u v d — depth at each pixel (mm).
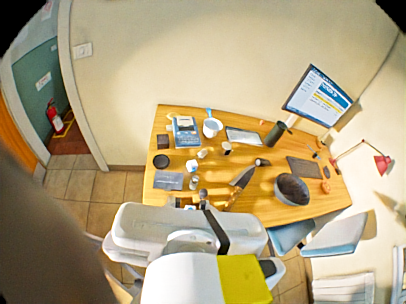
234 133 764
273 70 626
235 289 82
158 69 573
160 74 600
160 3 274
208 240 151
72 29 196
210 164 631
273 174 705
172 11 324
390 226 458
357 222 524
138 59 498
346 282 637
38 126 828
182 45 485
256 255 162
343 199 810
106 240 132
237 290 81
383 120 514
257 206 588
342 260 828
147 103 737
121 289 398
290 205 629
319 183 793
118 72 523
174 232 149
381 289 318
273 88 733
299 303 992
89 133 788
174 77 631
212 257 107
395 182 460
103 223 985
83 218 936
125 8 243
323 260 1033
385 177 554
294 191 683
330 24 285
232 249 149
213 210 227
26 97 469
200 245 152
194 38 462
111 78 538
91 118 707
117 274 826
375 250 538
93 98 597
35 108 686
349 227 547
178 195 525
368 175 711
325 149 1070
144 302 72
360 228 460
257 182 651
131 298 391
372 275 444
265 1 280
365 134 711
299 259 1263
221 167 638
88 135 799
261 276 93
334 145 1039
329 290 764
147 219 167
